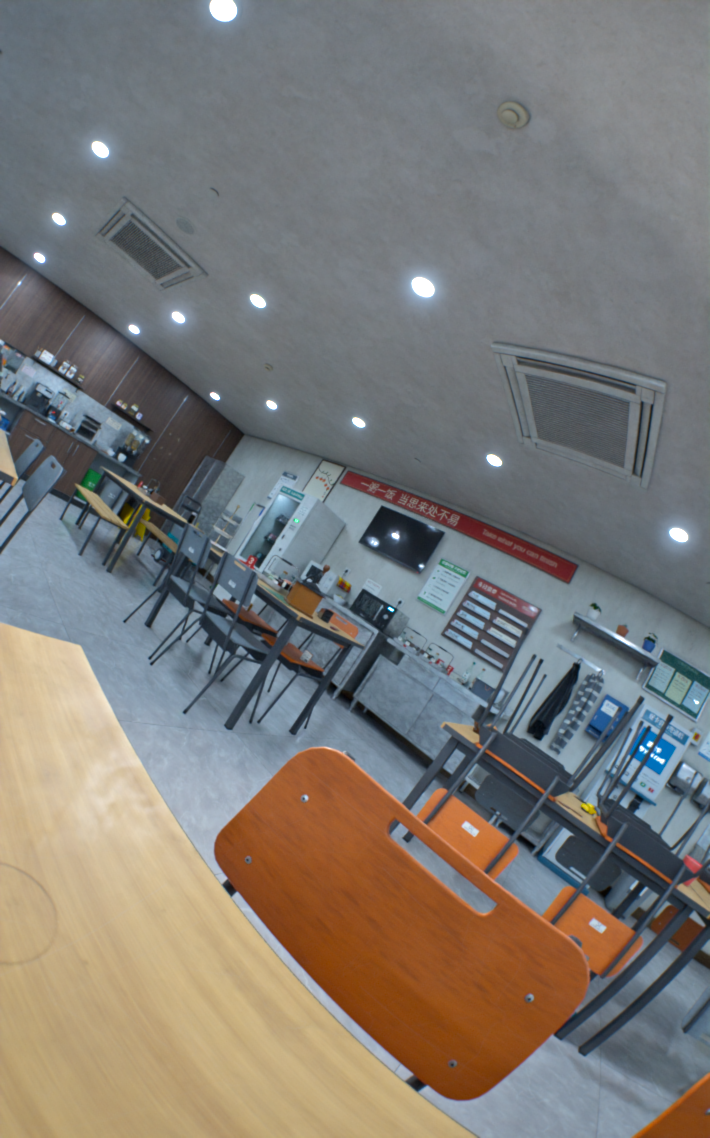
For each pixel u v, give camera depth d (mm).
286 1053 126
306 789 385
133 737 1559
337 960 290
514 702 3638
